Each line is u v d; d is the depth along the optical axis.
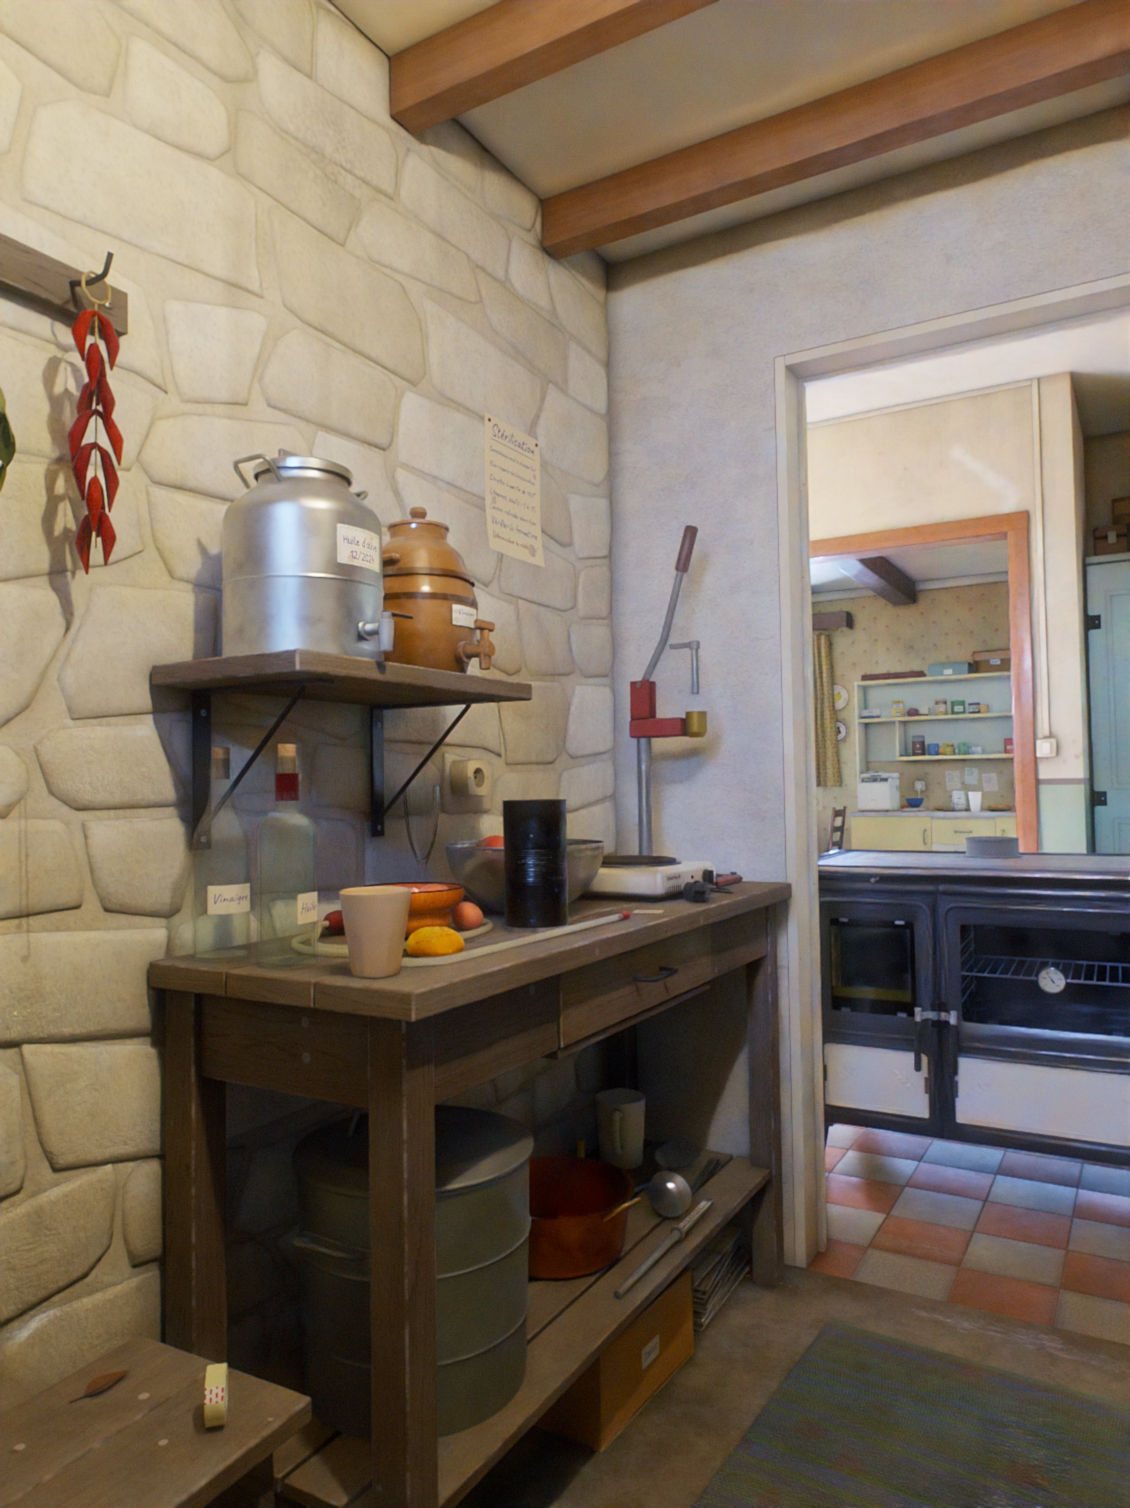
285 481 1.311
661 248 2.458
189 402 1.410
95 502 1.163
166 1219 1.308
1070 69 1.706
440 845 1.866
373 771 1.689
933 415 4.046
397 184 1.827
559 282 2.310
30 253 1.180
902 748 7.674
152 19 1.368
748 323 2.342
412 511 1.599
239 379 1.482
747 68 1.845
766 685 2.300
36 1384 1.171
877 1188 2.658
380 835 1.699
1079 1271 2.193
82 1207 1.228
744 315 2.348
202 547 1.414
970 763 7.518
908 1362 1.847
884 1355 1.871
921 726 7.692
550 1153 2.165
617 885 1.891
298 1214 1.387
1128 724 4.012
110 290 1.216
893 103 1.853
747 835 2.315
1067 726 3.773
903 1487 1.520
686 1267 1.909
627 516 2.493
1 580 1.169
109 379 1.298
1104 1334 1.942
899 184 2.173
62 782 1.220
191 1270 1.280
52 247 1.232
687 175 2.063
